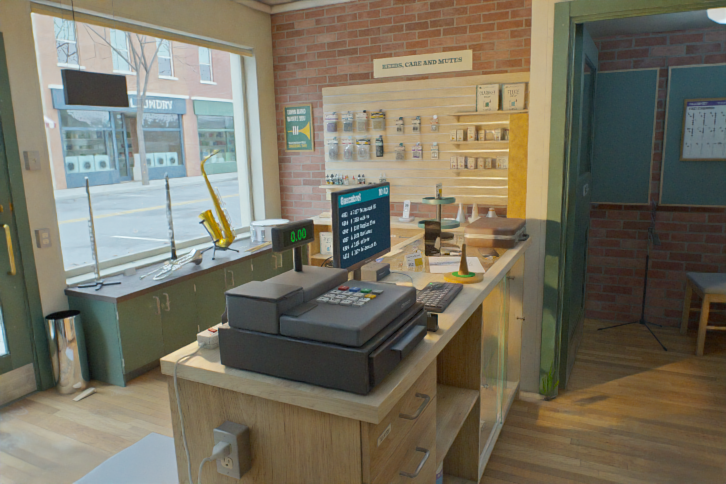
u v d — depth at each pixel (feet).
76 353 10.384
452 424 5.846
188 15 13.509
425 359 4.218
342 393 3.586
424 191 15.340
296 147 17.053
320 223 15.665
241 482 4.167
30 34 9.919
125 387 10.653
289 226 4.440
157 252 13.679
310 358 3.666
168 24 12.938
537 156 9.181
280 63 16.776
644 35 12.254
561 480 7.386
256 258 14.262
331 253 16.247
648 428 8.624
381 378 3.628
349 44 15.598
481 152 14.397
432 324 4.698
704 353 11.508
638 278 13.295
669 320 13.143
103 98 11.220
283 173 17.492
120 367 10.578
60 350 10.219
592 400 9.618
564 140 8.900
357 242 5.683
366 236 5.879
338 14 15.585
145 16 12.299
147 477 7.666
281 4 16.184
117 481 7.584
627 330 13.034
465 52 14.147
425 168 15.251
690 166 12.244
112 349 10.585
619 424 8.779
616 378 10.464
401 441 4.136
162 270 12.290
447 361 6.741
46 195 10.425
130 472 7.794
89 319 10.741
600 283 13.725
